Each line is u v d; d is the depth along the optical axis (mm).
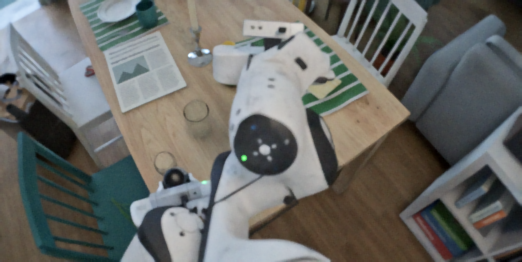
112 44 1173
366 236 1496
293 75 409
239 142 327
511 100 1036
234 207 373
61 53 2214
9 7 2625
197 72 1087
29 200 718
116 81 1067
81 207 1586
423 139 1783
